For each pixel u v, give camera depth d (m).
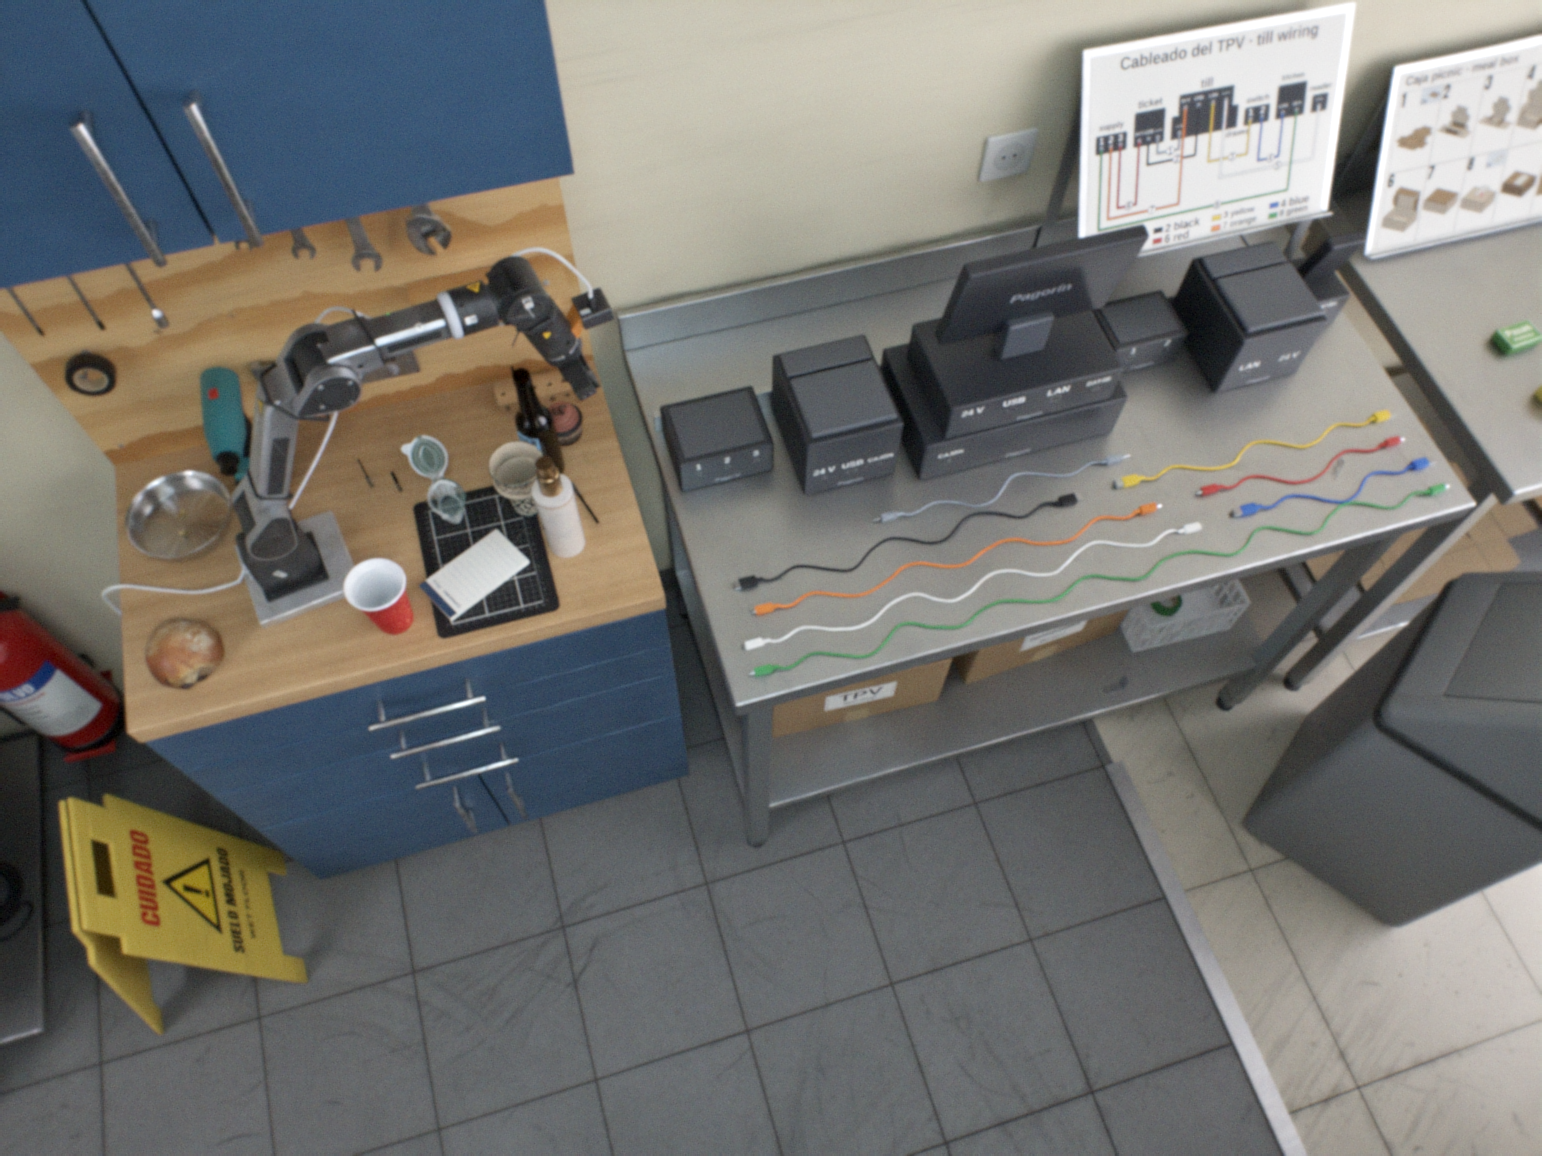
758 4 1.468
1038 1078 2.229
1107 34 1.678
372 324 1.385
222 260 1.510
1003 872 2.415
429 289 1.628
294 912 2.343
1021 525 1.758
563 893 2.373
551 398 1.831
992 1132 2.182
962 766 2.522
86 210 1.102
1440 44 1.901
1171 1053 2.255
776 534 1.740
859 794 2.486
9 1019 2.083
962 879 2.405
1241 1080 2.235
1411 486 1.808
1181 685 2.375
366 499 1.752
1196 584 1.731
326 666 1.621
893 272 1.931
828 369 1.727
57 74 0.986
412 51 1.065
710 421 1.748
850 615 1.678
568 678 1.831
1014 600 1.692
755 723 1.797
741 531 1.741
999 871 2.415
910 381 1.770
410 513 1.742
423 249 1.540
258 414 1.411
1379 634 2.462
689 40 1.484
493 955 2.312
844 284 1.920
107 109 1.024
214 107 1.053
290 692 1.605
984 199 1.898
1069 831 2.460
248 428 1.677
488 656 1.690
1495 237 2.069
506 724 1.909
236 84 1.040
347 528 1.727
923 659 1.666
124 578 1.679
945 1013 2.280
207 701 1.592
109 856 2.091
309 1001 2.263
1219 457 1.826
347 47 1.043
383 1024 2.246
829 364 1.720
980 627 1.674
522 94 1.139
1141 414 1.862
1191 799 2.500
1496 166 2.006
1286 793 2.268
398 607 1.582
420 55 1.071
